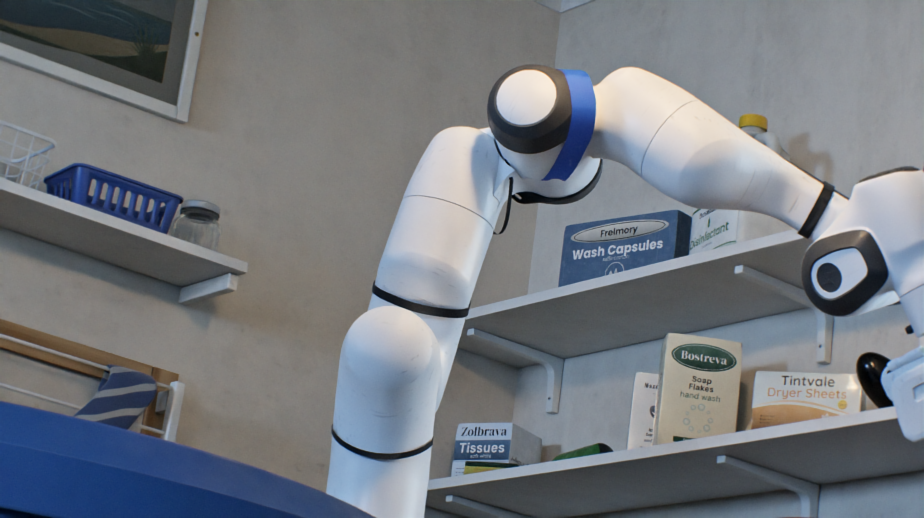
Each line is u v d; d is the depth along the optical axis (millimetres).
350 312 3884
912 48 3510
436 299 2485
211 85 3782
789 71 3734
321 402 3813
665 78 3999
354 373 2367
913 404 2321
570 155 2480
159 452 932
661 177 2452
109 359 3555
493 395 4052
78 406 3452
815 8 3726
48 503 864
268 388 3751
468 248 2480
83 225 3418
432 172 2501
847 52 3631
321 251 3867
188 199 3715
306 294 3832
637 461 3390
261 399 3738
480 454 3853
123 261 3575
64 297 3536
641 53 4077
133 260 3562
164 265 3567
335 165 3918
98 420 3457
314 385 3810
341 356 2403
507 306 3751
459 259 2472
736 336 3653
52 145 3395
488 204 2502
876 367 3078
